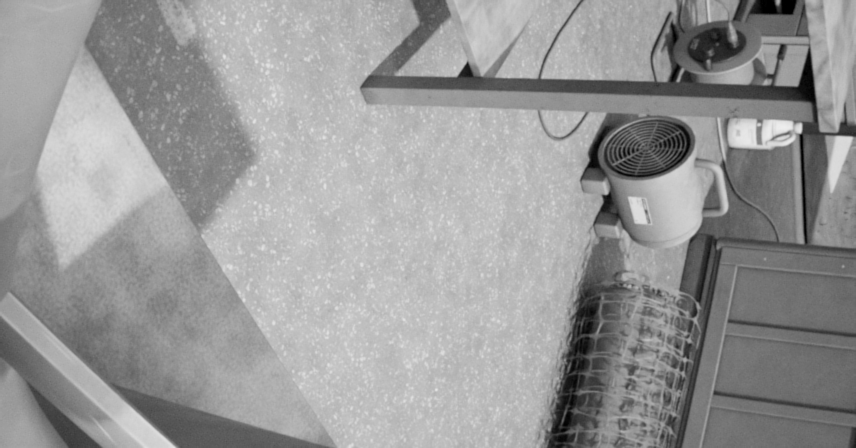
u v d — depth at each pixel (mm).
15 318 167
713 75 3250
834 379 3333
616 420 2703
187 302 457
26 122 104
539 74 2596
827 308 3439
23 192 127
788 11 4446
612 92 1694
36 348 170
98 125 405
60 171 390
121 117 415
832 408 3297
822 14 1397
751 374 3473
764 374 3451
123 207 420
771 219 4926
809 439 3292
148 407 338
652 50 3297
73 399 179
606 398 2720
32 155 116
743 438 3396
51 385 176
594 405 2731
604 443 2690
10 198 123
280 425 519
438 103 1880
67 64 99
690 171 2774
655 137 2849
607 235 2969
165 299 445
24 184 124
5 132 103
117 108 413
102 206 410
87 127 400
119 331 422
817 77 1475
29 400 243
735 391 3475
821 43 1431
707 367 3540
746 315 3564
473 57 1819
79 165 398
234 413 488
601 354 2776
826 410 3294
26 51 89
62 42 91
